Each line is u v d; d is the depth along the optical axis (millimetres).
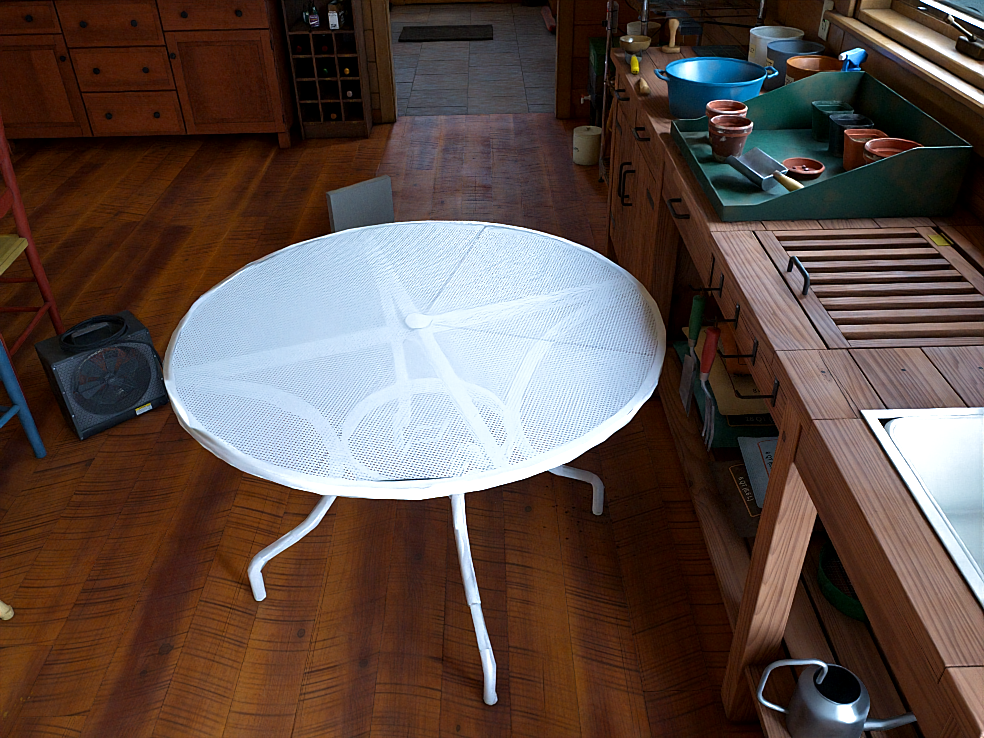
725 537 1967
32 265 2876
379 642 1978
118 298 3401
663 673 1893
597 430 1480
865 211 1773
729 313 1719
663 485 2412
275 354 1708
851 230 1737
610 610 2043
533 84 5865
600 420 1505
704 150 2135
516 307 1848
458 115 5314
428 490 1367
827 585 1791
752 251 1665
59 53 4508
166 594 2112
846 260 1651
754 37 2668
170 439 2632
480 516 2321
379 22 4874
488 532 2270
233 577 2154
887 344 1374
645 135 2571
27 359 3034
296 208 4130
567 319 1801
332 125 4949
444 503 2367
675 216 2035
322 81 4911
